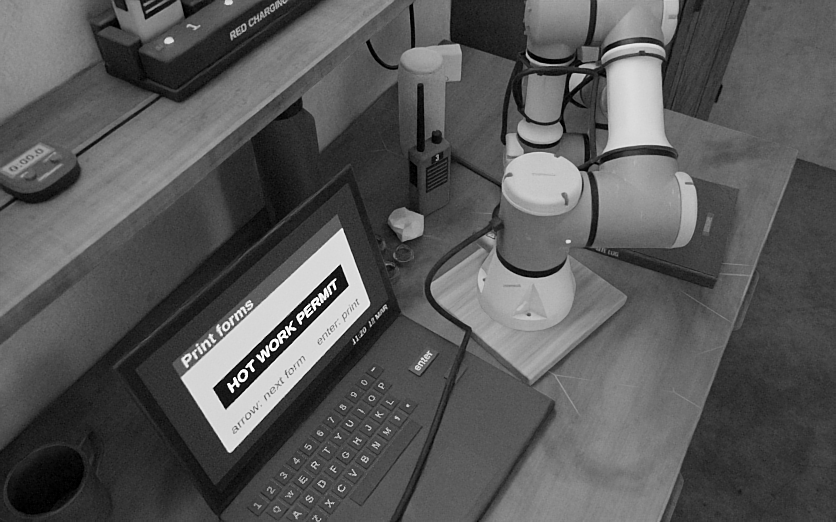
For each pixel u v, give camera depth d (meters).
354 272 0.845
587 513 0.777
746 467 1.614
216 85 0.715
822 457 1.629
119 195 0.607
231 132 0.669
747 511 1.545
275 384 0.780
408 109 1.094
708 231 1.037
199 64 0.696
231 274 0.700
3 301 0.529
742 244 1.047
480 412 0.840
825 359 1.809
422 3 1.309
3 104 0.676
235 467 0.759
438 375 0.874
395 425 0.828
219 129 0.667
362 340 0.885
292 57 0.749
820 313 1.908
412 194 1.065
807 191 2.230
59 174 0.602
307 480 0.782
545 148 0.993
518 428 0.825
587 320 0.931
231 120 0.676
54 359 0.854
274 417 0.790
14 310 0.532
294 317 0.781
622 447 0.830
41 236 0.574
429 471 0.790
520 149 1.008
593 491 0.794
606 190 0.811
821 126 2.232
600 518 0.774
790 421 1.691
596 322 0.929
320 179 0.970
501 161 1.174
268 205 0.979
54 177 0.599
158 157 0.640
